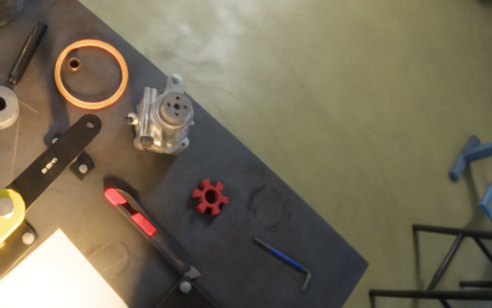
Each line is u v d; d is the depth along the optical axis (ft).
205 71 5.475
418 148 5.059
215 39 5.624
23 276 1.970
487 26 5.678
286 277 1.931
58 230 2.036
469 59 5.483
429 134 5.117
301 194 4.927
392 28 5.661
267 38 5.620
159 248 1.969
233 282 1.936
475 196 4.800
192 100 2.238
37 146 2.175
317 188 4.943
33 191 1.803
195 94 5.375
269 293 1.911
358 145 5.102
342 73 5.435
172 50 5.580
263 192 2.071
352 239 4.721
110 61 2.319
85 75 2.295
